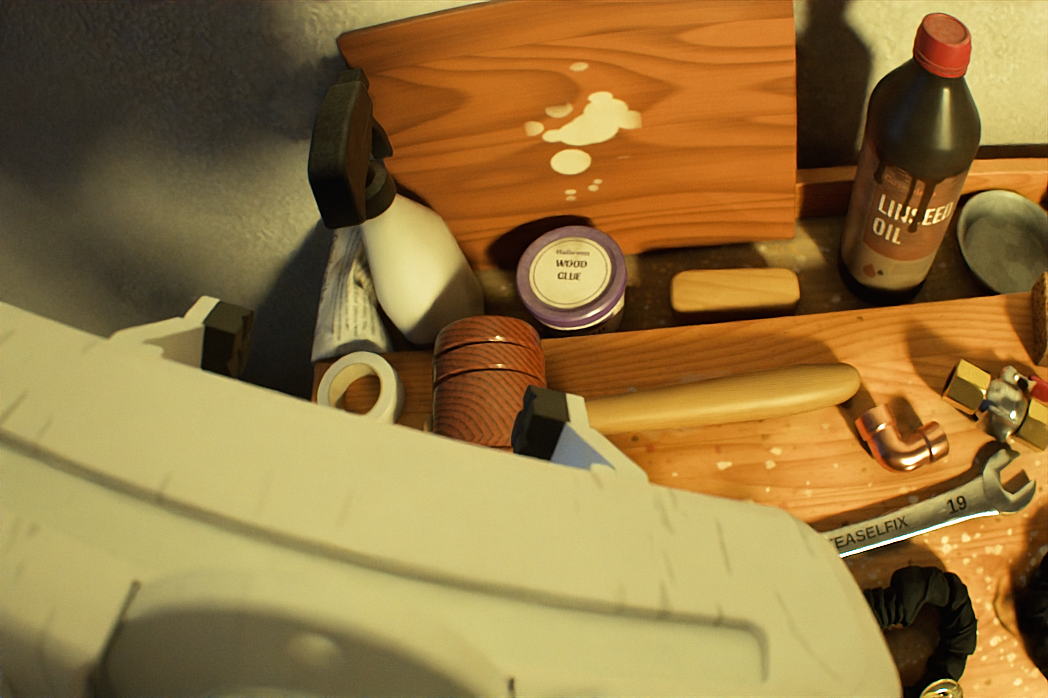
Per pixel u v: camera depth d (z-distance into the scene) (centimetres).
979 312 44.3
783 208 52.8
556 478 13.5
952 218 53.1
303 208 62.6
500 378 42.1
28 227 62.6
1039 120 49.2
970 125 34.6
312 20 43.9
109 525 8.8
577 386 48.4
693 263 56.2
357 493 11.3
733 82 45.4
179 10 41.7
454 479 12.5
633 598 11.1
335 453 12.0
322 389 50.2
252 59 46.7
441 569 10.4
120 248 67.6
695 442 44.9
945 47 31.0
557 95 47.2
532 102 47.7
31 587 6.8
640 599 11.1
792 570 12.9
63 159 54.1
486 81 46.6
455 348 43.7
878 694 9.2
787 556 13.3
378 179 41.7
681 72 45.2
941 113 34.1
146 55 45.0
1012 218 51.3
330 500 10.9
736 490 42.9
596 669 9.8
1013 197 50.3
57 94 46.8
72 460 9.2
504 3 42.3
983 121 50.5
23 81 44.7
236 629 7.2
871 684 9.4
